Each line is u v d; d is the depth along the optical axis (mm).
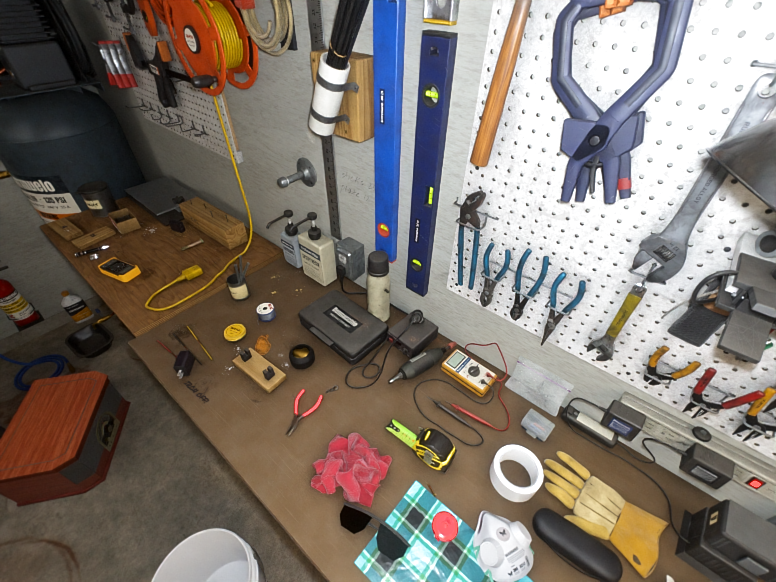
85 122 1622
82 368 2122
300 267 1327
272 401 926
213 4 908
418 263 980
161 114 1535
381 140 835
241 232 1483
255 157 1280
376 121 817
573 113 516
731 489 741
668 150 510
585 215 628
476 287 880
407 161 851
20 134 1514
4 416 1896
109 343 2180
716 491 766
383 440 855
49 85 1492
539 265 737
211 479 1683
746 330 402
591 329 734
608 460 829
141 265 1398
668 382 670
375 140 847
